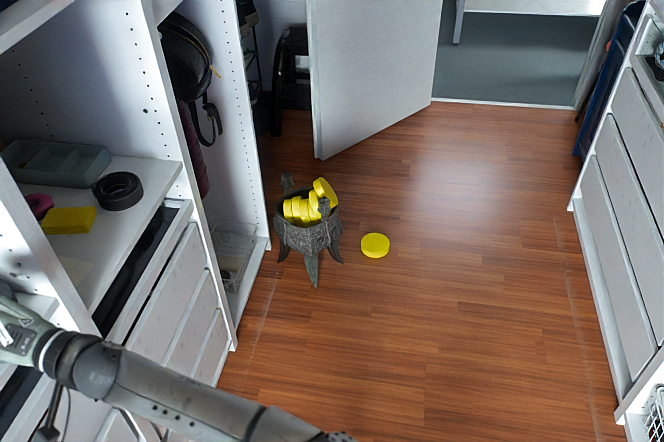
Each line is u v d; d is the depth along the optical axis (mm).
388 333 1903
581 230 2147
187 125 1318
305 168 2634
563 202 2393
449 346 1856
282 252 2093
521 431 1626
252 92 2629
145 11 1043
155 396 639
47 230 1099
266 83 3182
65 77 1179
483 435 1620
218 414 623
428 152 2703
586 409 1672
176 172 1263
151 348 1226
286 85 2781
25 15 751
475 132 2823
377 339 1885
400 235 2267
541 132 2805
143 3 1033
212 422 619
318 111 2470
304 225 1942
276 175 2599
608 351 1749
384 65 2582
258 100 2786
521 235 2247
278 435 597
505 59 3425
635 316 1583
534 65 3354
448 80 3244
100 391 660
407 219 2340
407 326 1922
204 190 1459
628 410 1572
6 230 766
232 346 1845
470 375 1771
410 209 2388
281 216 1916
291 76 2769
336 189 2506
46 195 1163
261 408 644
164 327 1284
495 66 3359
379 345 1867
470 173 2567
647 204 1614
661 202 1493
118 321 1089
